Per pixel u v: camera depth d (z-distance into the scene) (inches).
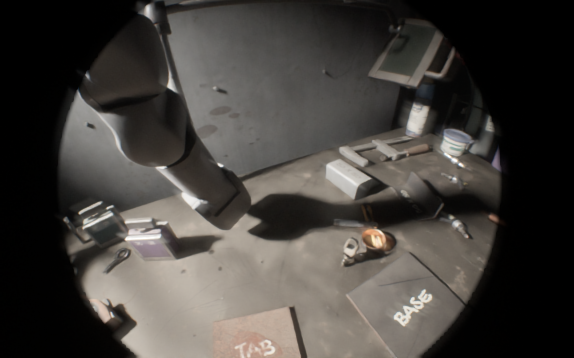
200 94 20.11
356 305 11.03
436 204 15.32
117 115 5.83
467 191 18.01
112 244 16.31
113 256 15.24
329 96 26.57
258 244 15.54
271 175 23.05
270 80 22.27
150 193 23.73
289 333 10.18
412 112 27.01
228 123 23.10
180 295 12.54
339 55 23.74
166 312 11.61
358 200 18.57
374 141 26.23
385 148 24.41
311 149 30.51
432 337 8.74
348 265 13.49
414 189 18.17
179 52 17.16
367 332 10.01
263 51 20.18
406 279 11.85
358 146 25.91
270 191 20.70
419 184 17.36
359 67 25.81
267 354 9.40
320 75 24.33
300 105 25.60
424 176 20.60
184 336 10.45
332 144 31.72
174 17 15.27
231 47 18.77
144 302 12.12
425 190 16.59
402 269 12.44
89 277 13.43
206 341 10.25
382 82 28.81
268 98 23.38
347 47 23.51
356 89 27.67
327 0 15.09
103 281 13.27
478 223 14.70
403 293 11.18
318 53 22.60
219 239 16.21
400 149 25.59
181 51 17.18
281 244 15.37
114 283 13.20
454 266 12.21
